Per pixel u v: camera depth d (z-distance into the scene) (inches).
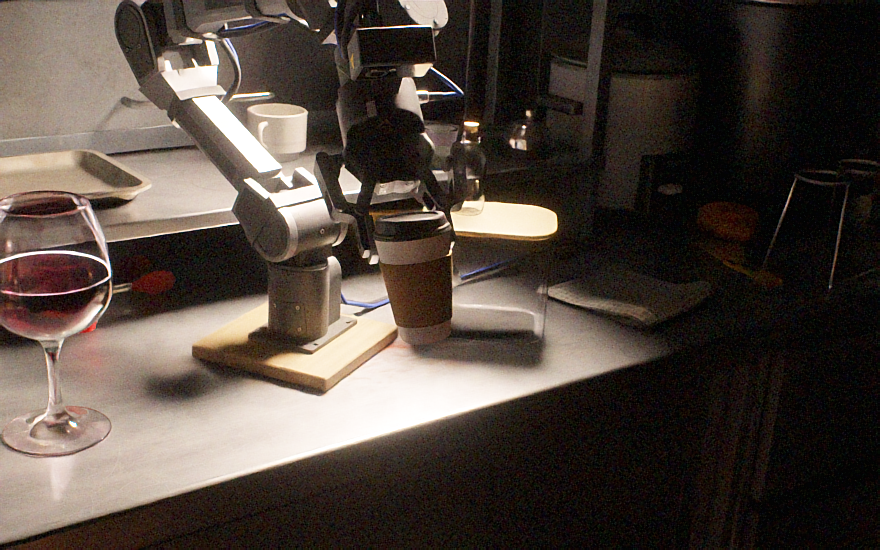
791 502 60.78
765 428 58.15
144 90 49.63
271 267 46.99
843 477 63.48
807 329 56.30
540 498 51.61
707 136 72.94
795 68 69.01
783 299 57.77
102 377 45.30
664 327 53.40
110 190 50.09
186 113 48.84
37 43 54.70
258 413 43.14
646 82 64.37
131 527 37.00
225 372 46.33
